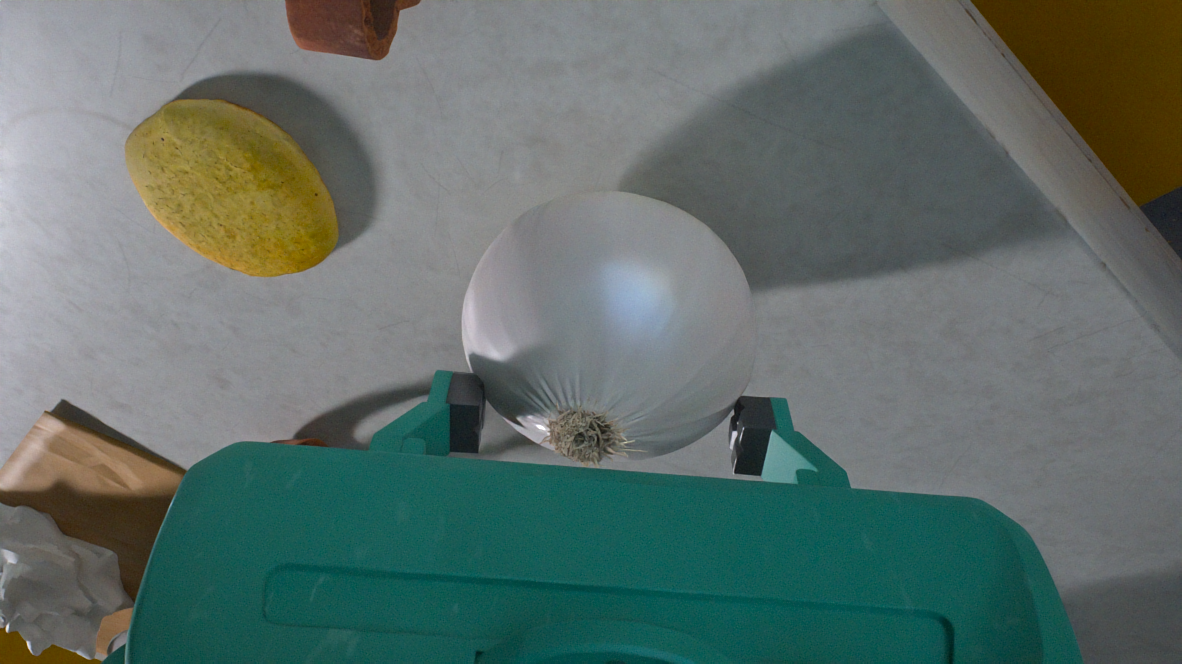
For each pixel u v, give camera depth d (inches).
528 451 16.04
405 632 7.60
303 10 8.06
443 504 8.65
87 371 16.24
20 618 21.04
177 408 16.68
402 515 8.50
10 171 12.92
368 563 8.02
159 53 11.10
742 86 10.27
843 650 7.82
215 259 13.04
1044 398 13.18
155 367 15.85
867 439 14.43
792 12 9.56
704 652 7.14
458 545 8.27
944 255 11.57
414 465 9.04
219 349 15.21
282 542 8.13
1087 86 22.79
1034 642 7.67
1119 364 12.48
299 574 7.98
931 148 10.49
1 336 15.86
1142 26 21.52
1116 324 11.98
